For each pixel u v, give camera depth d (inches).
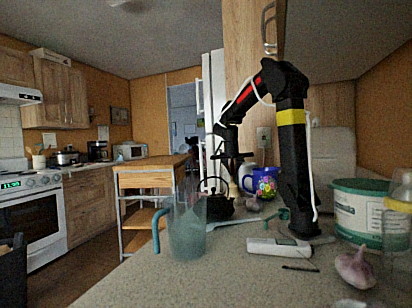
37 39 88.06
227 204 21.94
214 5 71.47
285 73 18.31
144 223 64.81
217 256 16.32
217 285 13.09
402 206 11.70
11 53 74.75
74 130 110.07
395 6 14.40
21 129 87.26
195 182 208.02
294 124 18.25
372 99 28.28
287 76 17.94
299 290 12.33
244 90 23.94
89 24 79.01
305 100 37.52
